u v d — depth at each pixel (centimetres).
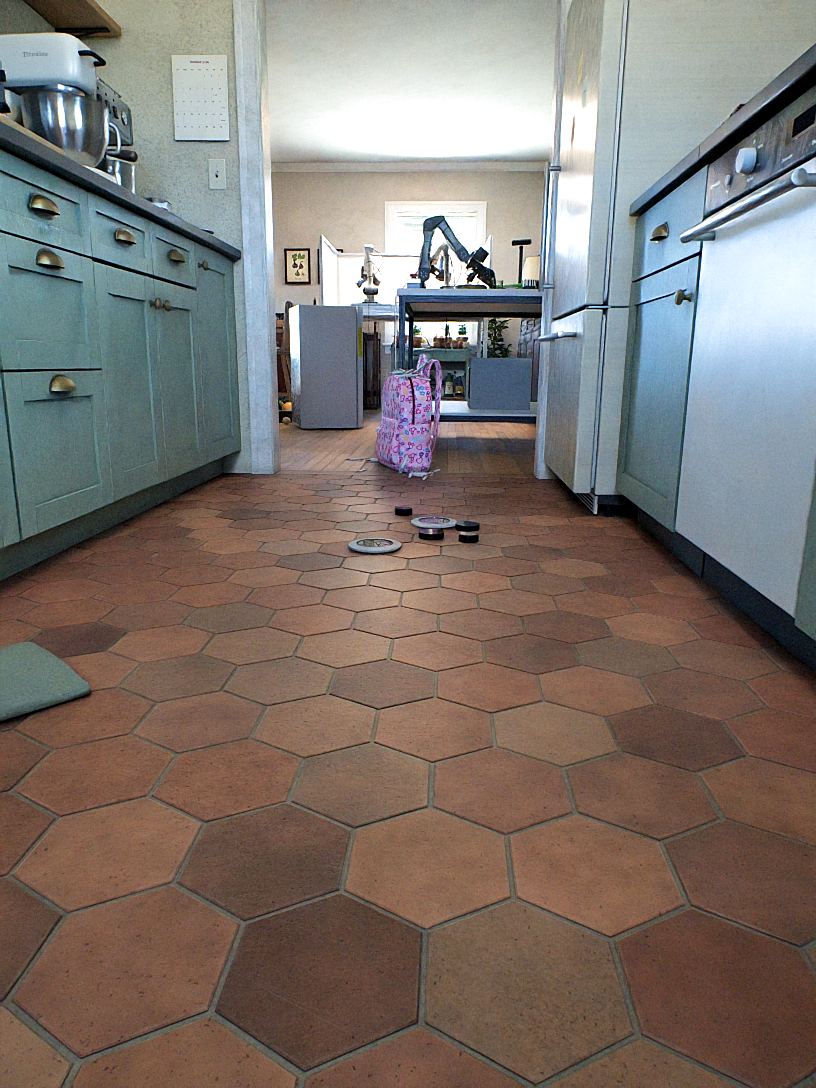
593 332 221.8
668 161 209.8
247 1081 50.3
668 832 77.5
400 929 63.9
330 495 271.4
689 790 85.3
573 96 250.0
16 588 157.7
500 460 374.0
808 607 104.8
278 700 106.8
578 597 155.5
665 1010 56.2
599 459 230.7
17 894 67.6
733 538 133.1
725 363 138.8
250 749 93.3
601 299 219.5
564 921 65.4
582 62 233.6
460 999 56.9
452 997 57.1
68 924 64.1
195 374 260.3
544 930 64.0
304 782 86.1
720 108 206.0
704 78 204.5
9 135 142.5
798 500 108.9
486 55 484.0
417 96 559.8
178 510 241.3
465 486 294.2
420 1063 51.7
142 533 208.8
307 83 535.9
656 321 188.0
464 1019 55.2
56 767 88.7
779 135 117.2
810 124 106.9
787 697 109.4
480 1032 54.1
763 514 120.8
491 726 100.3
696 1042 53.5
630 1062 51.9
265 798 82.9
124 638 130.1
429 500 263.3
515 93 551.6
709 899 67.9
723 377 139.7
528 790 84.9
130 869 71.1
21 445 154.9
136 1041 53.4
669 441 174.7
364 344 792.7
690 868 72.1
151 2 281.7
